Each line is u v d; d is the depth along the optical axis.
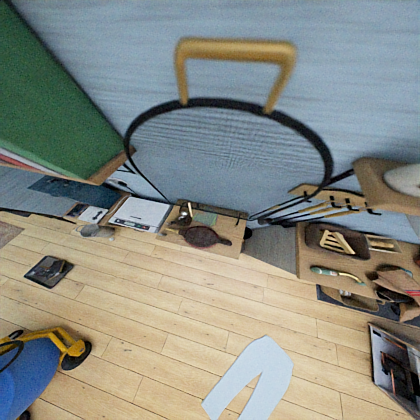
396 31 0.104
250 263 1.273
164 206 0.827
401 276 0.484
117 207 0.865
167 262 1.274
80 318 1.042
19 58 0.152
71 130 0.222
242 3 0.108
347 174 0.265
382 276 0.515
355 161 0.229
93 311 1.067
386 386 0.849
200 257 1.301
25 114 0.171
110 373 0.886
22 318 1.041
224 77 0.159
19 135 0.173
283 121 0.138
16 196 0.789
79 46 0.163
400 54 0.114
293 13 0.107
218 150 0.290
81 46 0.162
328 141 0.209
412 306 0.427
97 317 1.046
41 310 1.069
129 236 1.417
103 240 1.391
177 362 0.915
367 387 0.859
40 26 0.152
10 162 0.290
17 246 1.352
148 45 0.147
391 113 0.156
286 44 0.088
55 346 0.882
